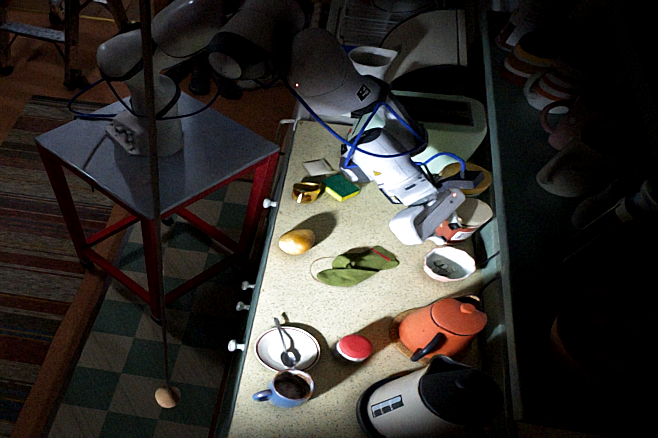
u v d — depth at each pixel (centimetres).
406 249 125.7
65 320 210.7
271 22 89.2
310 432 100.9
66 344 204.8
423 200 109.7
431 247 126.1
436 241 111.7
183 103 157.4
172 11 96.9
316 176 138.5
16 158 259.9
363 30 173.8
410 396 85.8
